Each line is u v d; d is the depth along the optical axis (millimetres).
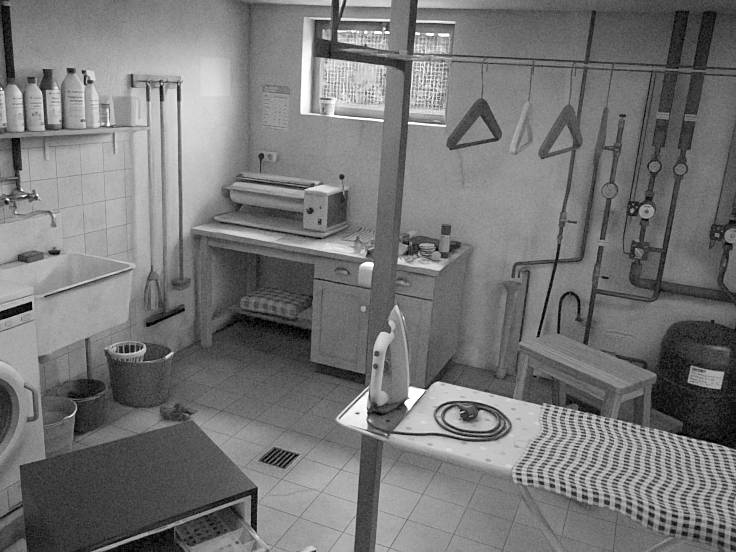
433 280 3608
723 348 3254
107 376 3739
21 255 3035
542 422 1814
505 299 4169
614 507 1474
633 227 3777
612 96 3666
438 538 2682
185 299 4281
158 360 3492
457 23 3904
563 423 1818
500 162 3989
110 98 3425
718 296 3617
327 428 3468
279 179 4327
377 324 2119
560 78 3750
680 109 3550
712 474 1616
